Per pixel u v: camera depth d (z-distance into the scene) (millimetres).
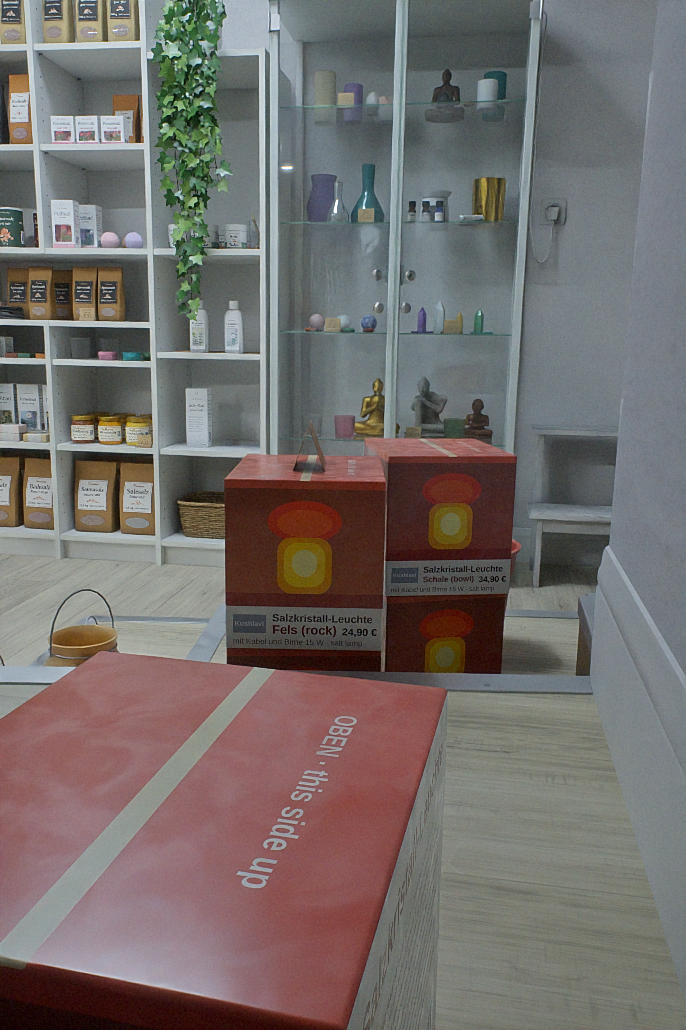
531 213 2792
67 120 2760
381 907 207
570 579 2893
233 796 254
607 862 507
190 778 264
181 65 2572
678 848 425
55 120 2765
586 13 2745
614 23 2738
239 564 808
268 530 802
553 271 2906
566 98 2800
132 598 2600
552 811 560
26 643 2210
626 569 654
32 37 2710
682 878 415
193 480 3258
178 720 303
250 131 2979
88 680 337
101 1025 184
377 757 279
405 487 977
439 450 1023
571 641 1349
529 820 549
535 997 403
